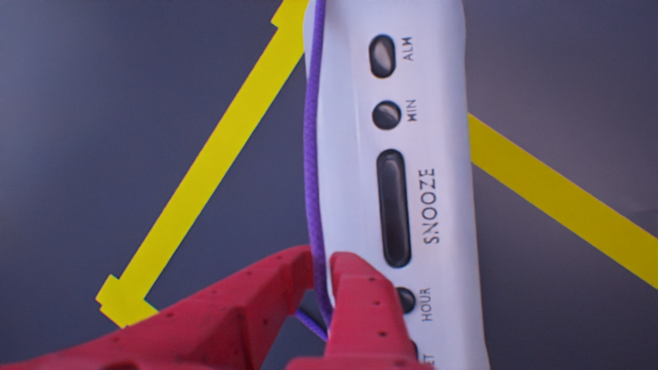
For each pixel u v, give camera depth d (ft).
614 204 0.553
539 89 0.563
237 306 0.262
